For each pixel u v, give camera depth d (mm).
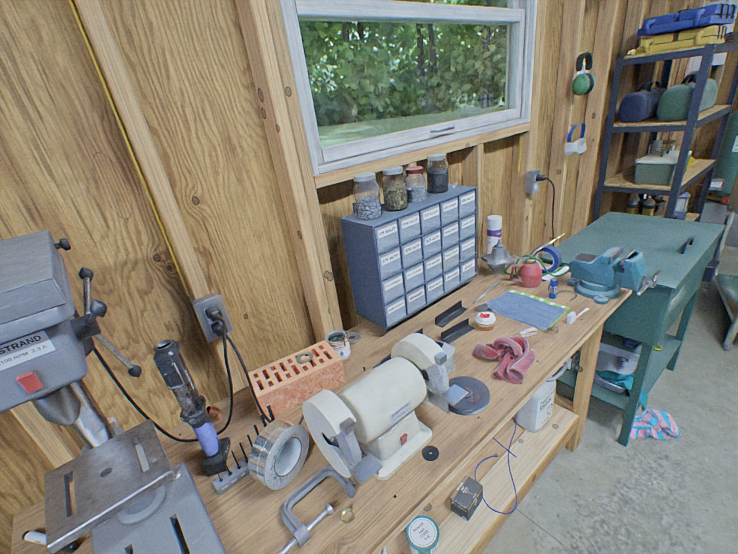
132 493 568
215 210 1013
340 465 731
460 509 1299
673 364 2135
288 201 1099
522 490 1401
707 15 1860
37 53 718
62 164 785
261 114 1023
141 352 989
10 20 685
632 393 1630
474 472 1468
